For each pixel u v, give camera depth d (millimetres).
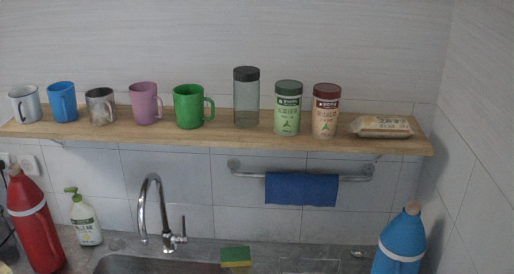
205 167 1259
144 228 1049
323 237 1370
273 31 1043
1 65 1129
